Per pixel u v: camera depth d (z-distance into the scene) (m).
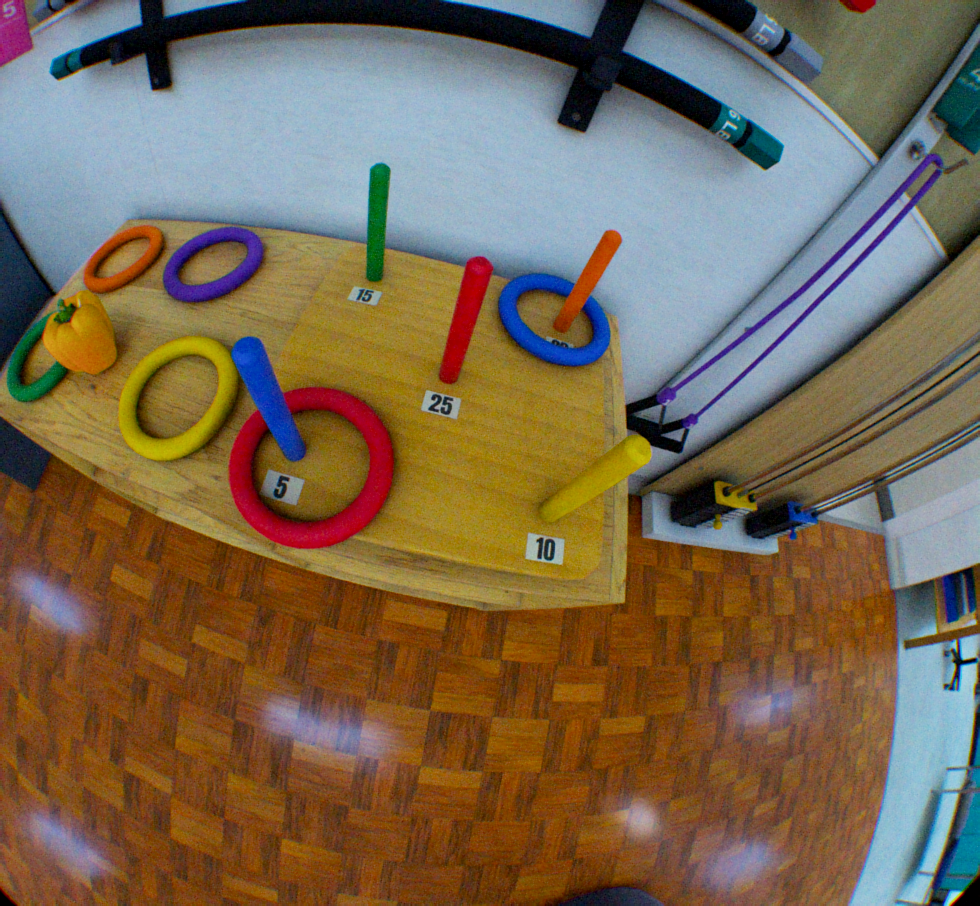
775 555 1.166
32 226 0.381
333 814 0.553
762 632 1.008
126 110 0.252
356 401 0.328
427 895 0.474
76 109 0.212
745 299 0.460
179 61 0.217
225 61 0.236
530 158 0.359
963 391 0.373
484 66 0.268
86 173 0.321
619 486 0.398
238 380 0.337
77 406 0.276
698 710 0.848
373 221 0.347
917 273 0.291
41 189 0.311
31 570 0.537
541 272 0.506
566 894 0.515
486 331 0.427
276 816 0.509
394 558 0.313
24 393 0.238
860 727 0.867
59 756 0.332
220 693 0.623
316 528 0.272
